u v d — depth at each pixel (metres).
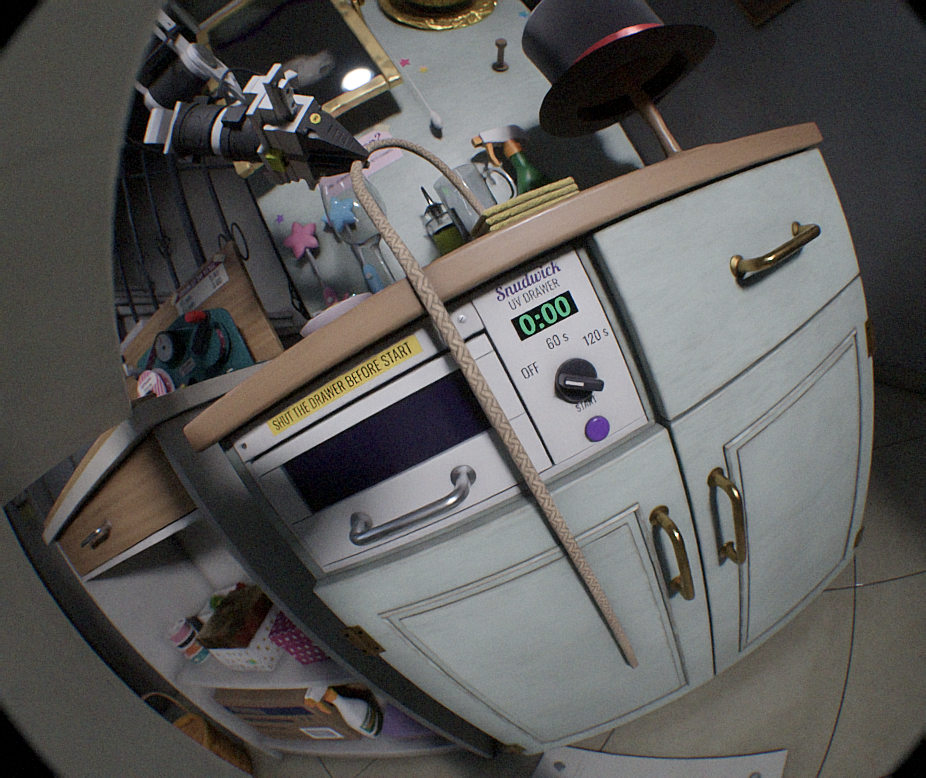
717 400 0.260
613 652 0.314
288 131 0.216
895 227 0.410
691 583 0.256
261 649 0.455
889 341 0.584
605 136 0.562
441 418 0.272
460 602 0.286
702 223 0.231
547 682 0.321
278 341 0.644
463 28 0.502
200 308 0.615
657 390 0.259
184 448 0.324
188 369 0.557
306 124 0.221
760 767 0.165
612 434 0.278
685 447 0.267
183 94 0.198
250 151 0.240
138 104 1.200
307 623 0.358
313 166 0.281
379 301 0.228
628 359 0.270
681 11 0.618
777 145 0.206
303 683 0.404
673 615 0.307
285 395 0.243
